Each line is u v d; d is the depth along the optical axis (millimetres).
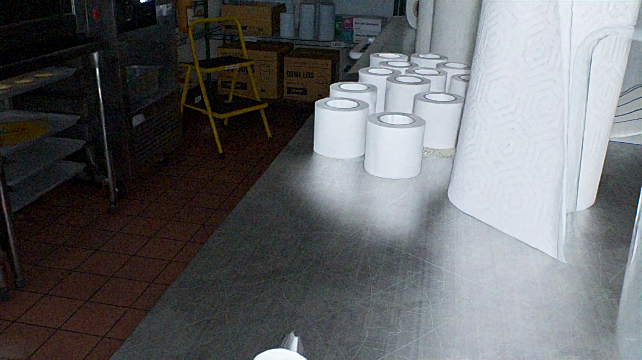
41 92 2249
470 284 376
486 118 452
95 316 1786
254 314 339
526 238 430
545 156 408
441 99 648
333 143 584
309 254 406
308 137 649
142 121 2530
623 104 779
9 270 2012
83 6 2047
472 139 466
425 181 539
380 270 389
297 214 465
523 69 423
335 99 611
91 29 2111
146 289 1932
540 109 410
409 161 539
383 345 316
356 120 577
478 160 462
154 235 2284
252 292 360
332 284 371
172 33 2723
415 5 1819
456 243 428
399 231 443
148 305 1849
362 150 599
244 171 2947
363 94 644
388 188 521
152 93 2700
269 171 550
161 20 2602
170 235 2289
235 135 3484
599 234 449
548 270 396
